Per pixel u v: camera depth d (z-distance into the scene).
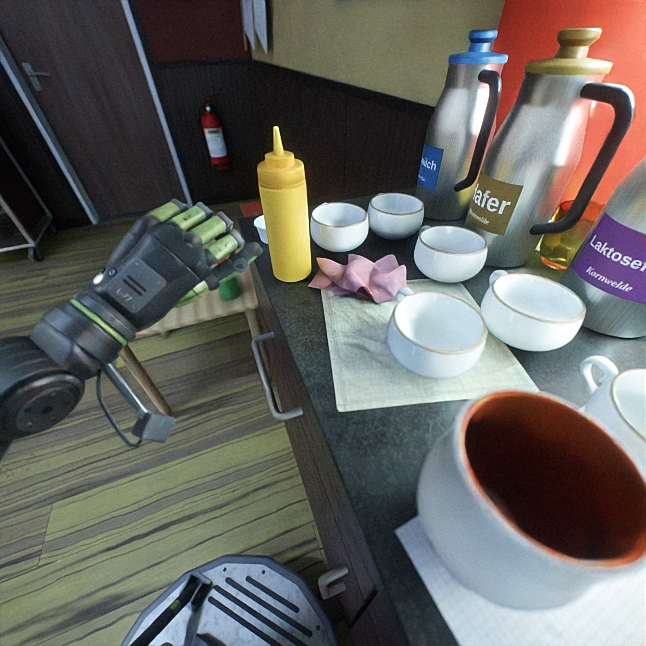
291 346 0.370
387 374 0.336
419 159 0.878
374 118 1.035
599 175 0.340
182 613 0.691
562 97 0.344
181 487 1.118
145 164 2.652
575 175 0.515
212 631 0.669
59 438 1.263
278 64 1.834
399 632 0.201
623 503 0.149
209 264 0.298
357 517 0.240
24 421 0.231
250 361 1.540
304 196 0.391
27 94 2.114
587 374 0.297
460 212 0.590
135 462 1.186
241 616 0.686
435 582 0.209
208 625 0.676
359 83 1.072
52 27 2.009
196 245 0.290
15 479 1.149
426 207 0.600
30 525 1.040
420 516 0.197
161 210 0.297
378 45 0.923
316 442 0.371
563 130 0.359
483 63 0.448
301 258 0.439
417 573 0.213
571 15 0.464
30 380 0.229
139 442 0.279
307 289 0.451
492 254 0.468
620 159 0.455
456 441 0.157
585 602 0.200
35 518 1.055
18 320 1.799
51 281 2.081
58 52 2.084
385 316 0.404
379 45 0.918
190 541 0.998
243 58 2.362
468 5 0.625
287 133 2.015
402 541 0.226
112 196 2.713
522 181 0.395
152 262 0.279
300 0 1.335
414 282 0.457
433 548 0.187
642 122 0.422
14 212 2.070
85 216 2.639
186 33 2.169
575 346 0.361
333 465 0.279
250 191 2.996
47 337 0.255
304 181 0.387
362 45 0.998
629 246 0.314
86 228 2.648
